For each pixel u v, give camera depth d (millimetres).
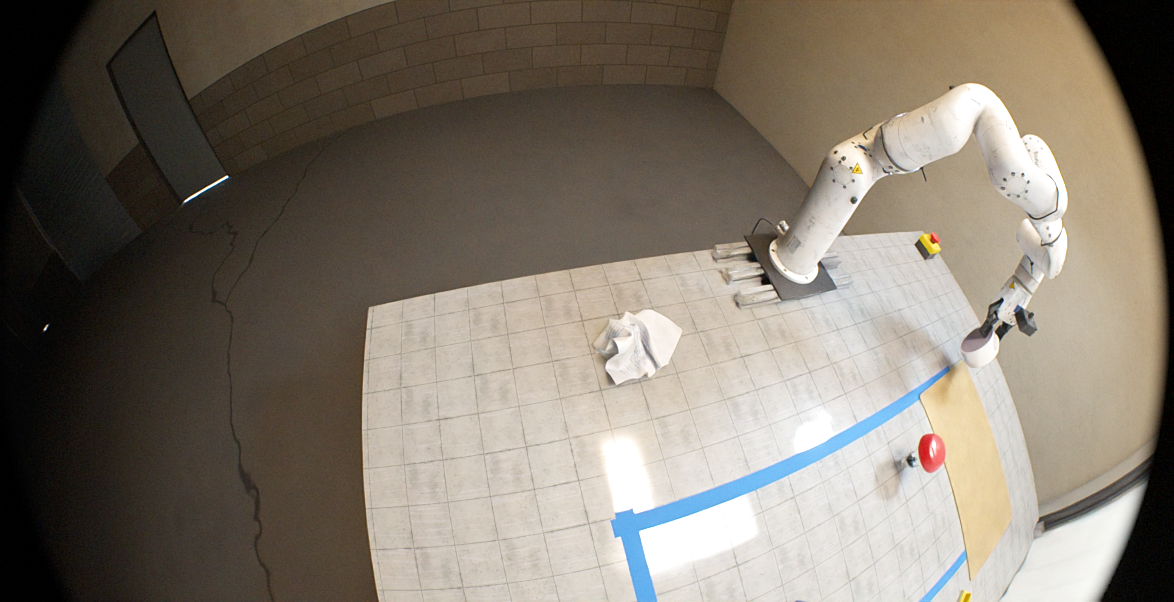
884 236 851
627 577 442
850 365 624
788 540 459
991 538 360
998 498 410
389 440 534
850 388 597
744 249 731
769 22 1862
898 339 660
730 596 418
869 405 577
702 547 463
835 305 702
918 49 885
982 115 223
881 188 1522
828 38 1443
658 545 467
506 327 651
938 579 358
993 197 804
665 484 516
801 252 635
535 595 425
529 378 602
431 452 529
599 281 710
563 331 650
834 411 574
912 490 476
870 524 454
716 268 738
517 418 566
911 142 336
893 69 1111
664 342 636
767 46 2009
